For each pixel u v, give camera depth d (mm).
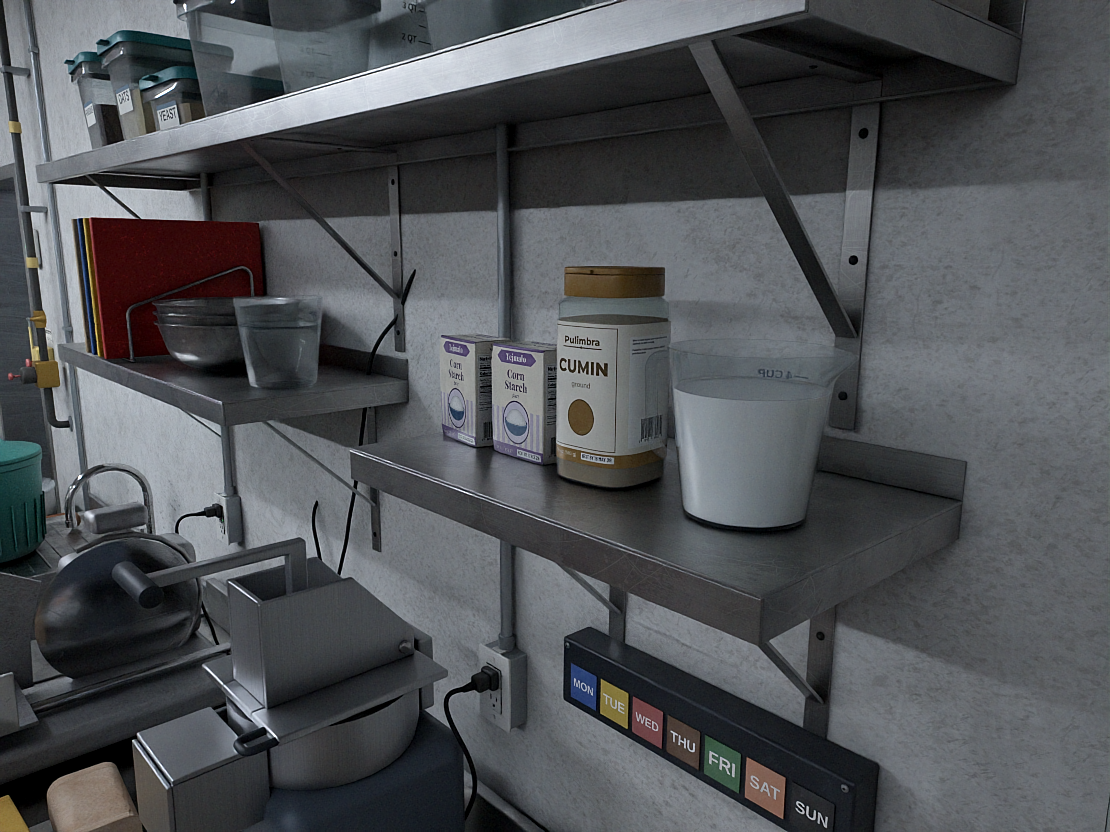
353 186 1394
